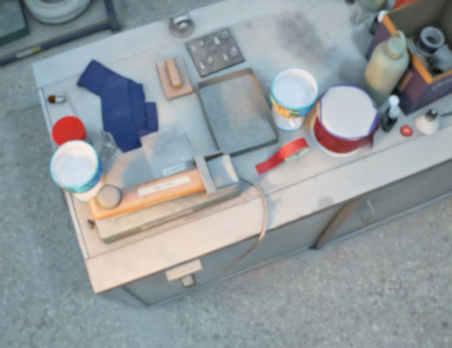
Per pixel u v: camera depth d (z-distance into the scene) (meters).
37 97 2.175
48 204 2.021
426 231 2.009
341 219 1.514
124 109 1.265
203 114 1.277
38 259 1.948
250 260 1.716
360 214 1.506
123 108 1.267
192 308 1.900
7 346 1.835
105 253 1.155
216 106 1.283
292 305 1.909
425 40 1.305
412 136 1.268
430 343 1.864
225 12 1.372
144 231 1.179
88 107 1.280
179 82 1.259
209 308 1.901
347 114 1.169
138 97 1.276
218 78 1.286
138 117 1.253
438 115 1.289
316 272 1.951
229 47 1.333
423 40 1.304
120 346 1.848
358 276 1.947
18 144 2.104
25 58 2.241
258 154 1.245
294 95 1.222
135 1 2.347
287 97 1.221
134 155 1.173
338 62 1.333
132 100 1.273
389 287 1.934
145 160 1.170
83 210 1.192
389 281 1.942
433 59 1.300
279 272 1.949
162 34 1.346
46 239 1.975
